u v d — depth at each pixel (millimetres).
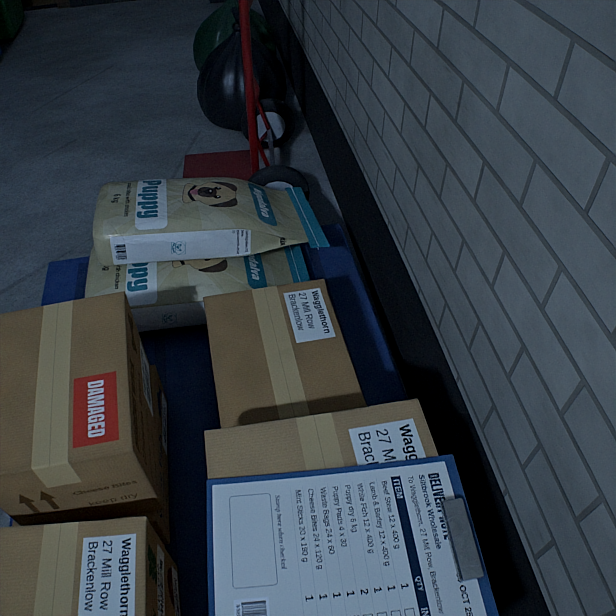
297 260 1330
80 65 2617
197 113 2218
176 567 860
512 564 804
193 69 2536
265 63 1970
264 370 918
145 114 2221
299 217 1295
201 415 1075
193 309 1156
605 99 481
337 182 1740
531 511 731
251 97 1444
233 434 712
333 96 1622
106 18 3125
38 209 1774
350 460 688
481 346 846
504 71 653
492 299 788
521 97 626
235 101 1987
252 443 704
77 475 681
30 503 709
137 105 2281
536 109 599
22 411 704
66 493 709
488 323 811
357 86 1342
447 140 863
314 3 1689
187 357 1173
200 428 1055
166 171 1917
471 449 931
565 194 572
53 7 3339
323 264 1374
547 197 608
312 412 863
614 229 500
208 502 643
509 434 780
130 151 2016
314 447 700
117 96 2349
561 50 532
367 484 659
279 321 993
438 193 936
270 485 658
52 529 670
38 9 3325
